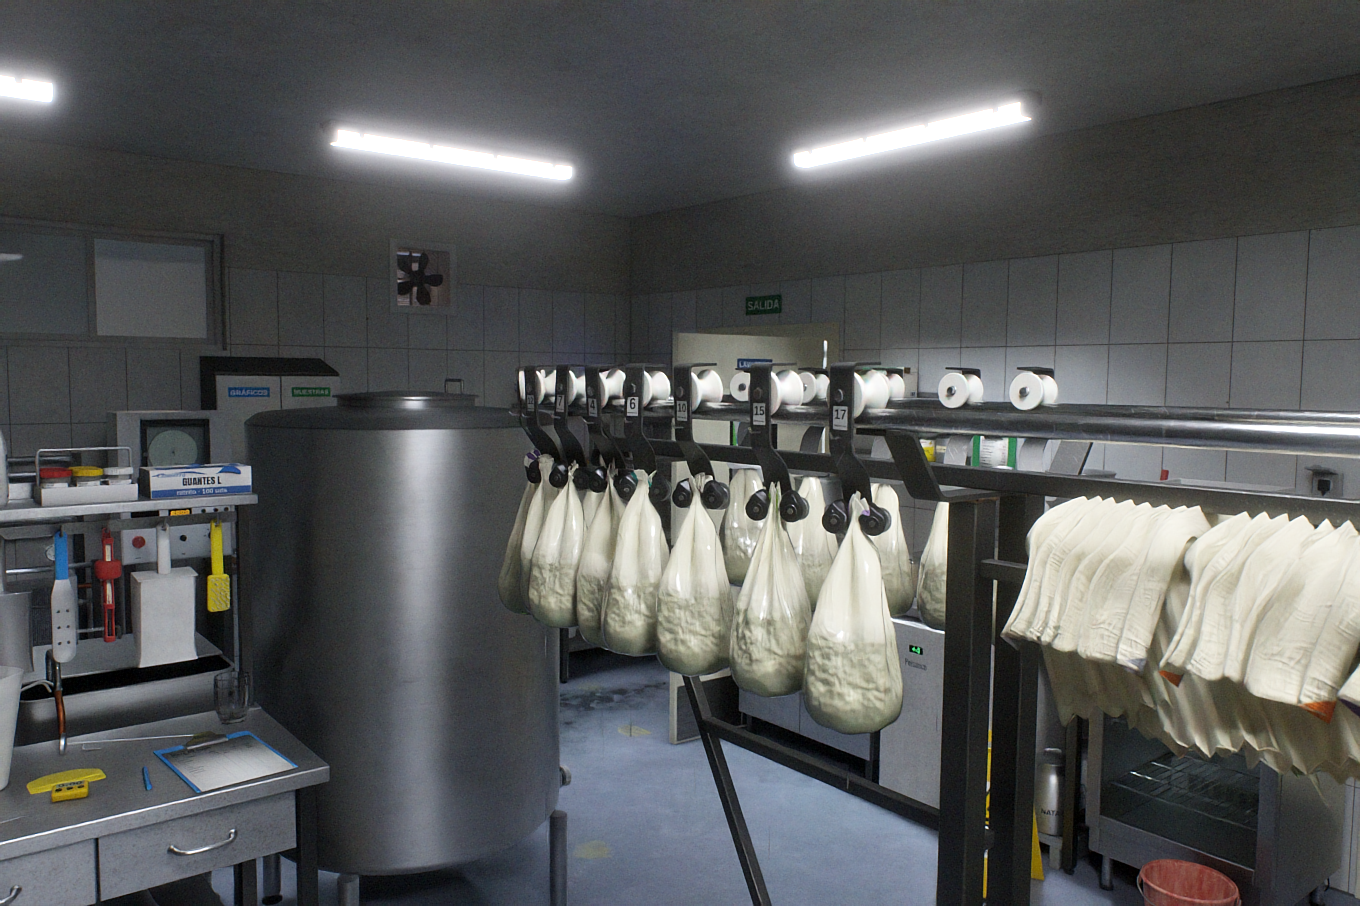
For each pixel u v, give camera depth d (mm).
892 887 3668
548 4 2926
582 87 3763
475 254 6128
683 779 4638
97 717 2729
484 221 6151
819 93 3815
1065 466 1586
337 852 2964
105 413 4950
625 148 4760
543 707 3260
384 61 3471
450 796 2999
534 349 6427
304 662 2948
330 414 2968
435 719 2963
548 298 6466
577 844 3984
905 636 4225
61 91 3876
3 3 2955
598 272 6691
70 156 4788
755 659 1402
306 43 3289
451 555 2948
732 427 5138
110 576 2540
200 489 2579
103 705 2737
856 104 3964
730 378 5112
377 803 2944
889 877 3742
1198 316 3968
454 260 6036
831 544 2141
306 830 2424
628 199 6125
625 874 3747
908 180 5026
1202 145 3929
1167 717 1167
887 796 1616
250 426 3045
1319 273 3634
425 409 3118
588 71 3565
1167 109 3998
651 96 3875
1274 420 1429
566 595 1783
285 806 2392
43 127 4449
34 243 4794
